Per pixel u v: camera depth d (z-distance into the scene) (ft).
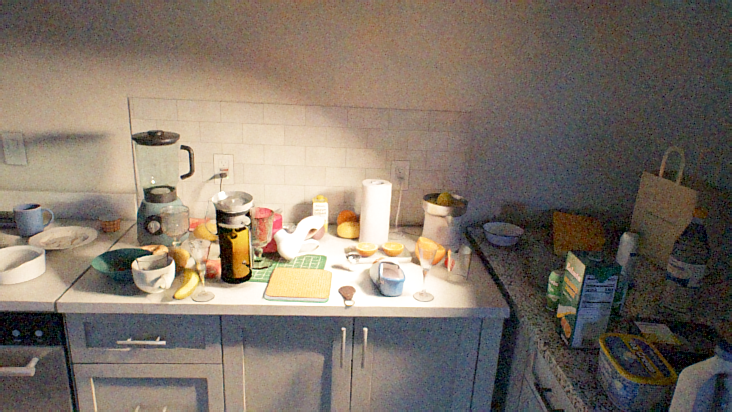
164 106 6.064
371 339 4.962
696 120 6.556
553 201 6.780
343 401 5.168
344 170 6.450
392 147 6.397
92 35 5.783
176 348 4.880
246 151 6.295
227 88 6.059
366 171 6.473
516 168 6.603
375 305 4.745
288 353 4.980
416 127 6.337
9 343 4.708
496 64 6.173
